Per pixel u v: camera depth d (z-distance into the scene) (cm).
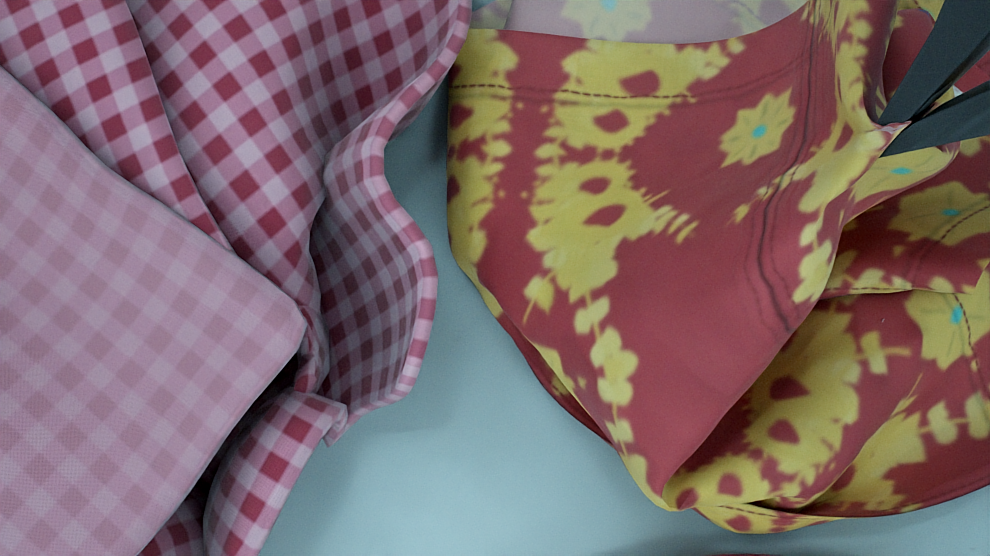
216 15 65.6
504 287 64.2
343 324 66.6
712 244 59.3
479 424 67.5
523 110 66.2
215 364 62.5
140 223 63.3
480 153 66.0
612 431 61.6
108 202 63.4
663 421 60.0
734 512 65.0
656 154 64.4
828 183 56.6
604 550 66.9
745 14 66.1
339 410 63.4
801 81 61.8
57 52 65.0
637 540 66.9
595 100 66.1
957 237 63.4
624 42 66.6
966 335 65.6
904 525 66.6
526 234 64.4
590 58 66.6
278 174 64.4
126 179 63.9
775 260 57.3
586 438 67.3
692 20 66.3
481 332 67.7
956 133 54.3
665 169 63.8
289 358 62.1
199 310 63.0
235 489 62.9
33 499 61.7
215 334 62.7
